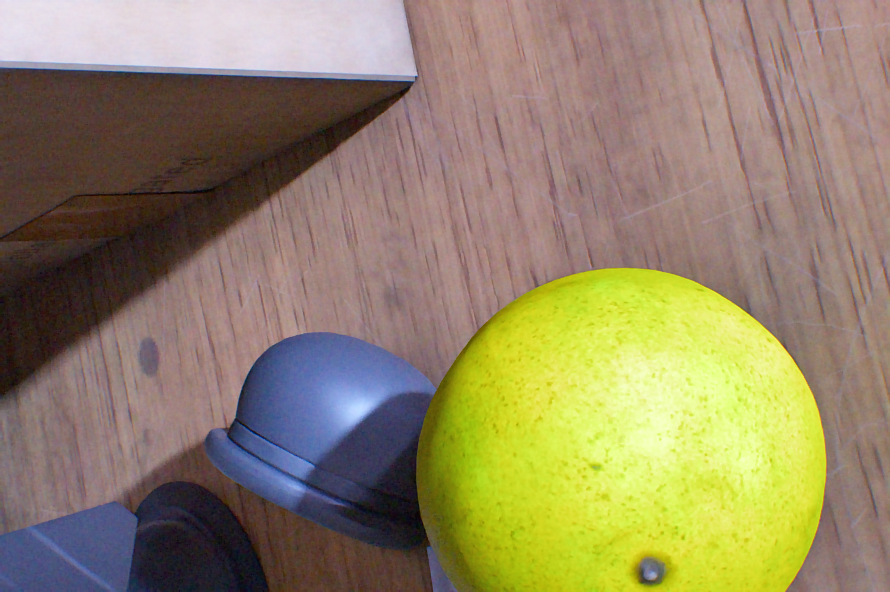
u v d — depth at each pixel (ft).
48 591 0.222
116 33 1.064
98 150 1.230
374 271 1.287
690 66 1.034
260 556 1.431
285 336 1.382
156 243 1.529
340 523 1.128
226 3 1.126
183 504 1.505
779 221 0.990
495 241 1.180
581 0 1.101
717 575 0.855
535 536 0.852
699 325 0.877
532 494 0.849
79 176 1.297
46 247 1.544
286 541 1.400
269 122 1.250
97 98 1.101
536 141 1.142
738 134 1.009
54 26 1.036
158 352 1.538
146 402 1.560
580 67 1.106
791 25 0.974
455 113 1.204
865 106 0.939
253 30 1.136
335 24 1.184
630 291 0.891
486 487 0.864
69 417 1.677
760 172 0.998
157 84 1.098
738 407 0.854
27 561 0.226
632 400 0.843
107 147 1.226
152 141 1.236
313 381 1.142
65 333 1.672
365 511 1.136
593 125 1.100
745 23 1.000
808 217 0.974
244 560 1.438
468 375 0.893
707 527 0.843
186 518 1.489
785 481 0.867
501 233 1.175
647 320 0.871
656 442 0.838
